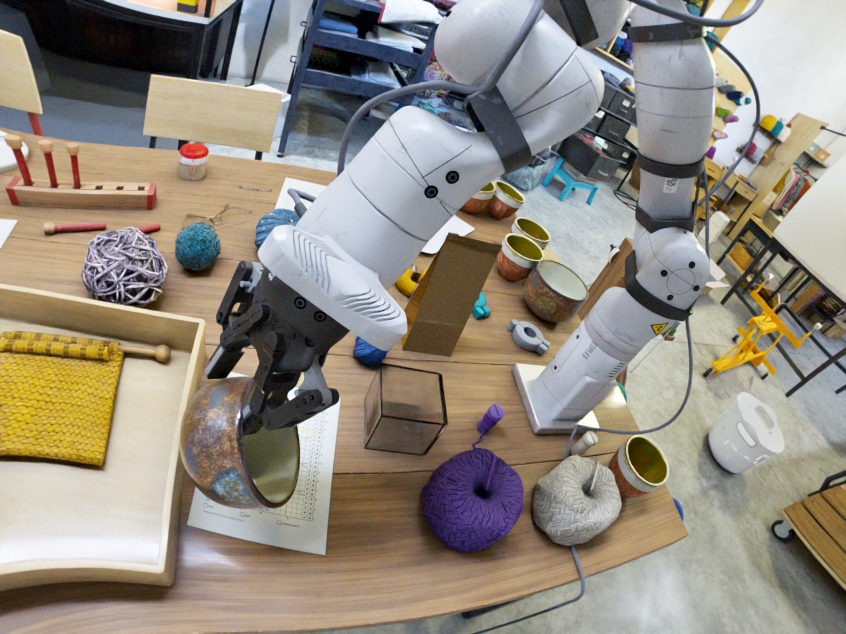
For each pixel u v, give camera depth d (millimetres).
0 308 420
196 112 1012
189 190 764
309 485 471
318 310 274
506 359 742
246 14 2897
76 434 373
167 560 308
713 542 1523
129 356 480
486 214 1105
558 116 222
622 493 583
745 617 1302
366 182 246
